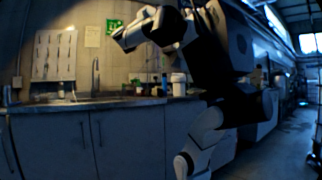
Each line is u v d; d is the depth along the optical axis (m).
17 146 0.573
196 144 0.709
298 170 1.076
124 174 0.933
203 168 0.767
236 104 0.514
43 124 0.681
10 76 0.981
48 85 1.217
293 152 1.528
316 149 0.996
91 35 1.434
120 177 0.916
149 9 0.851
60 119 0.739
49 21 1.183
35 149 0.639
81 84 1.399
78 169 0.774
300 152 1.444
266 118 0.434
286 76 3.096
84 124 0.814
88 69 1.435
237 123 0.535
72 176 0.748
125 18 1.635
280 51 5.248
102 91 1.494
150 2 1.806
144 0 1.760
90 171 0.813
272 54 4.382
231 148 1.603
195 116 1.268
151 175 1.042
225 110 0.560
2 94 0.685
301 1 4.857
